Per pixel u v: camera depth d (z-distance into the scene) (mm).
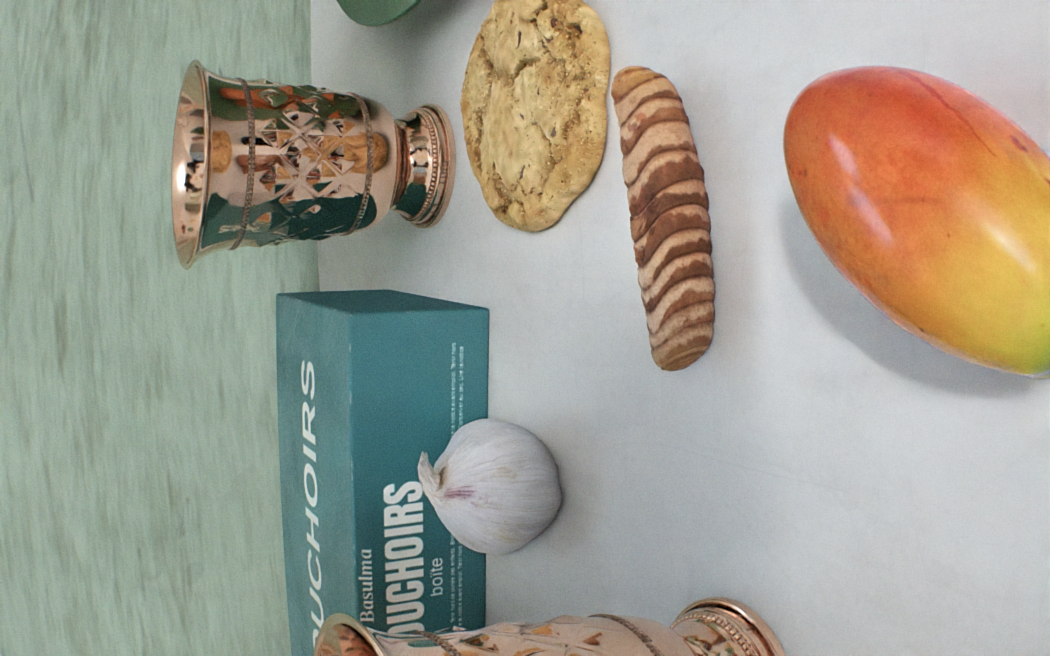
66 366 522
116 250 541
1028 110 167
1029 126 168
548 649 218
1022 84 167
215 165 338
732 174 253
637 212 257
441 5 406
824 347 229
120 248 542
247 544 574
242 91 354
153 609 540
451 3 397
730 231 256
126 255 544
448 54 403
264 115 353
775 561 248
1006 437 181
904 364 206
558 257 335
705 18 255
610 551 319
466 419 385
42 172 517
